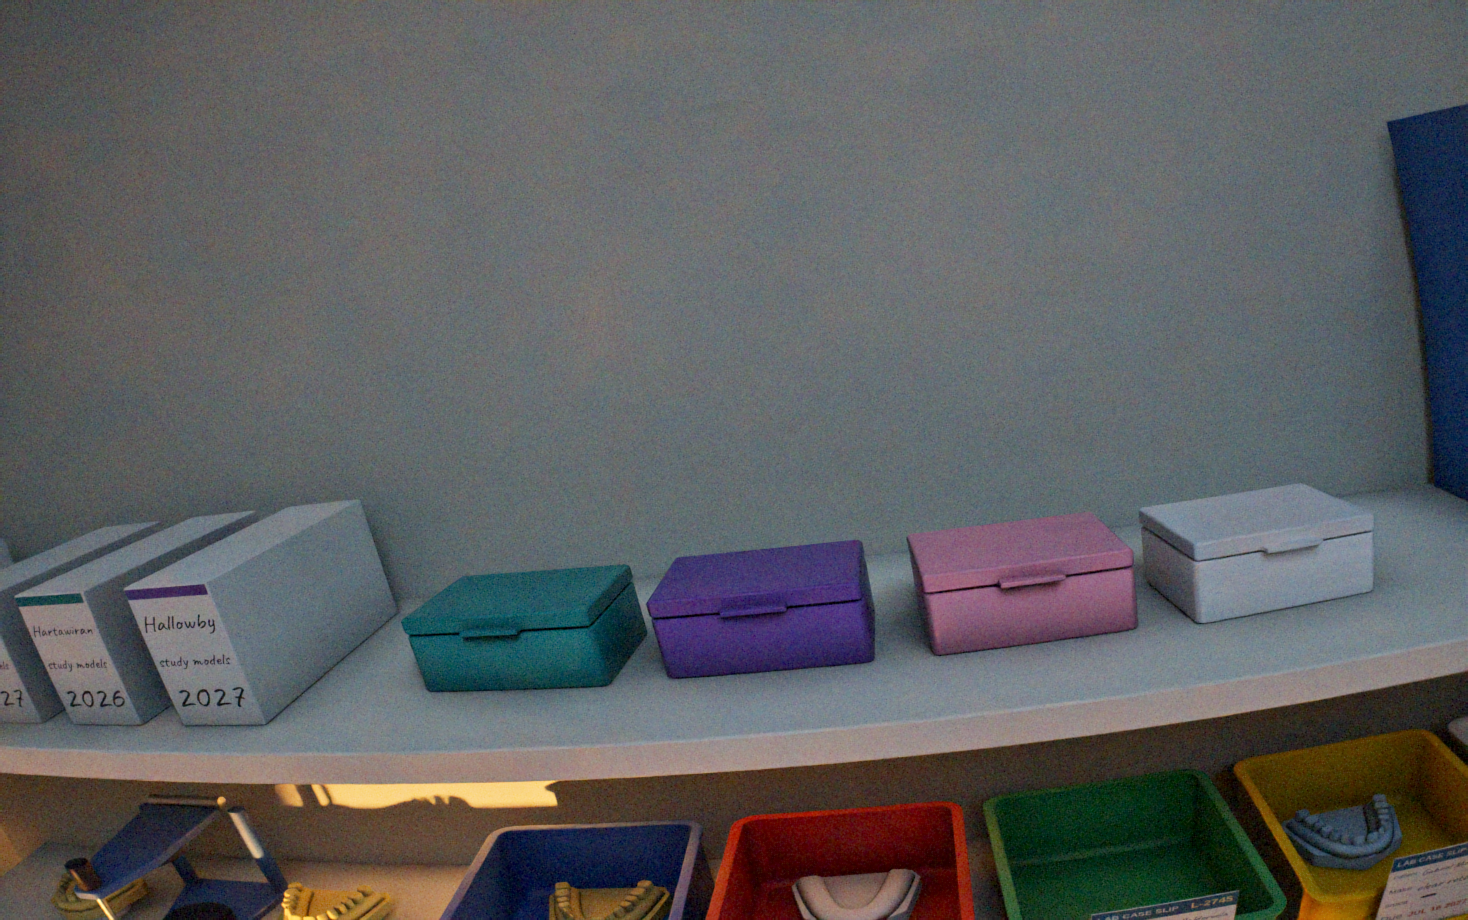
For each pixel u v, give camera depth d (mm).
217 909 685
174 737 483
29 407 709
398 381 675
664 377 659
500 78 620
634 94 616
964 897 546
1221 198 597
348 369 676
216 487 708
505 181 636
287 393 685
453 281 655
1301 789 641
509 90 621
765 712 448
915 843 674
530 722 468
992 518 662
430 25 614
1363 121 573
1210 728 685
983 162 607
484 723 472
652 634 574
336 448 691
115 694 498
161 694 525
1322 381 619
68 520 729
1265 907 491
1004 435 648
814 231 628
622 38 607
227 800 782
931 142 607
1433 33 550
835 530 673
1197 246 607
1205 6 566
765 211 627
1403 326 604
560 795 744
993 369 638
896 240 624
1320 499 491
